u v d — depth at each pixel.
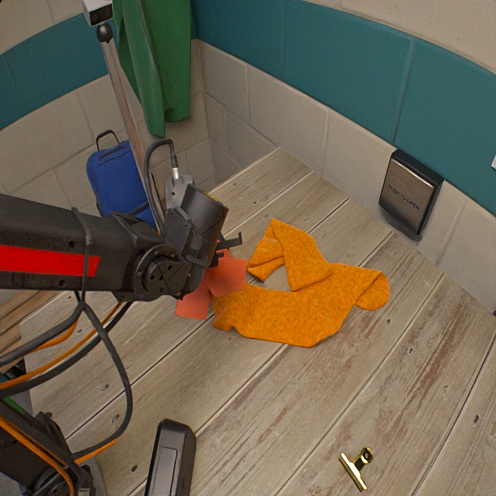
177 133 1.402
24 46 0.840
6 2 0.720
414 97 0.557
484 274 0.565
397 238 0.643
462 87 0.467
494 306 0.567
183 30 1.071
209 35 1.124
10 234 0.183
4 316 1.166
